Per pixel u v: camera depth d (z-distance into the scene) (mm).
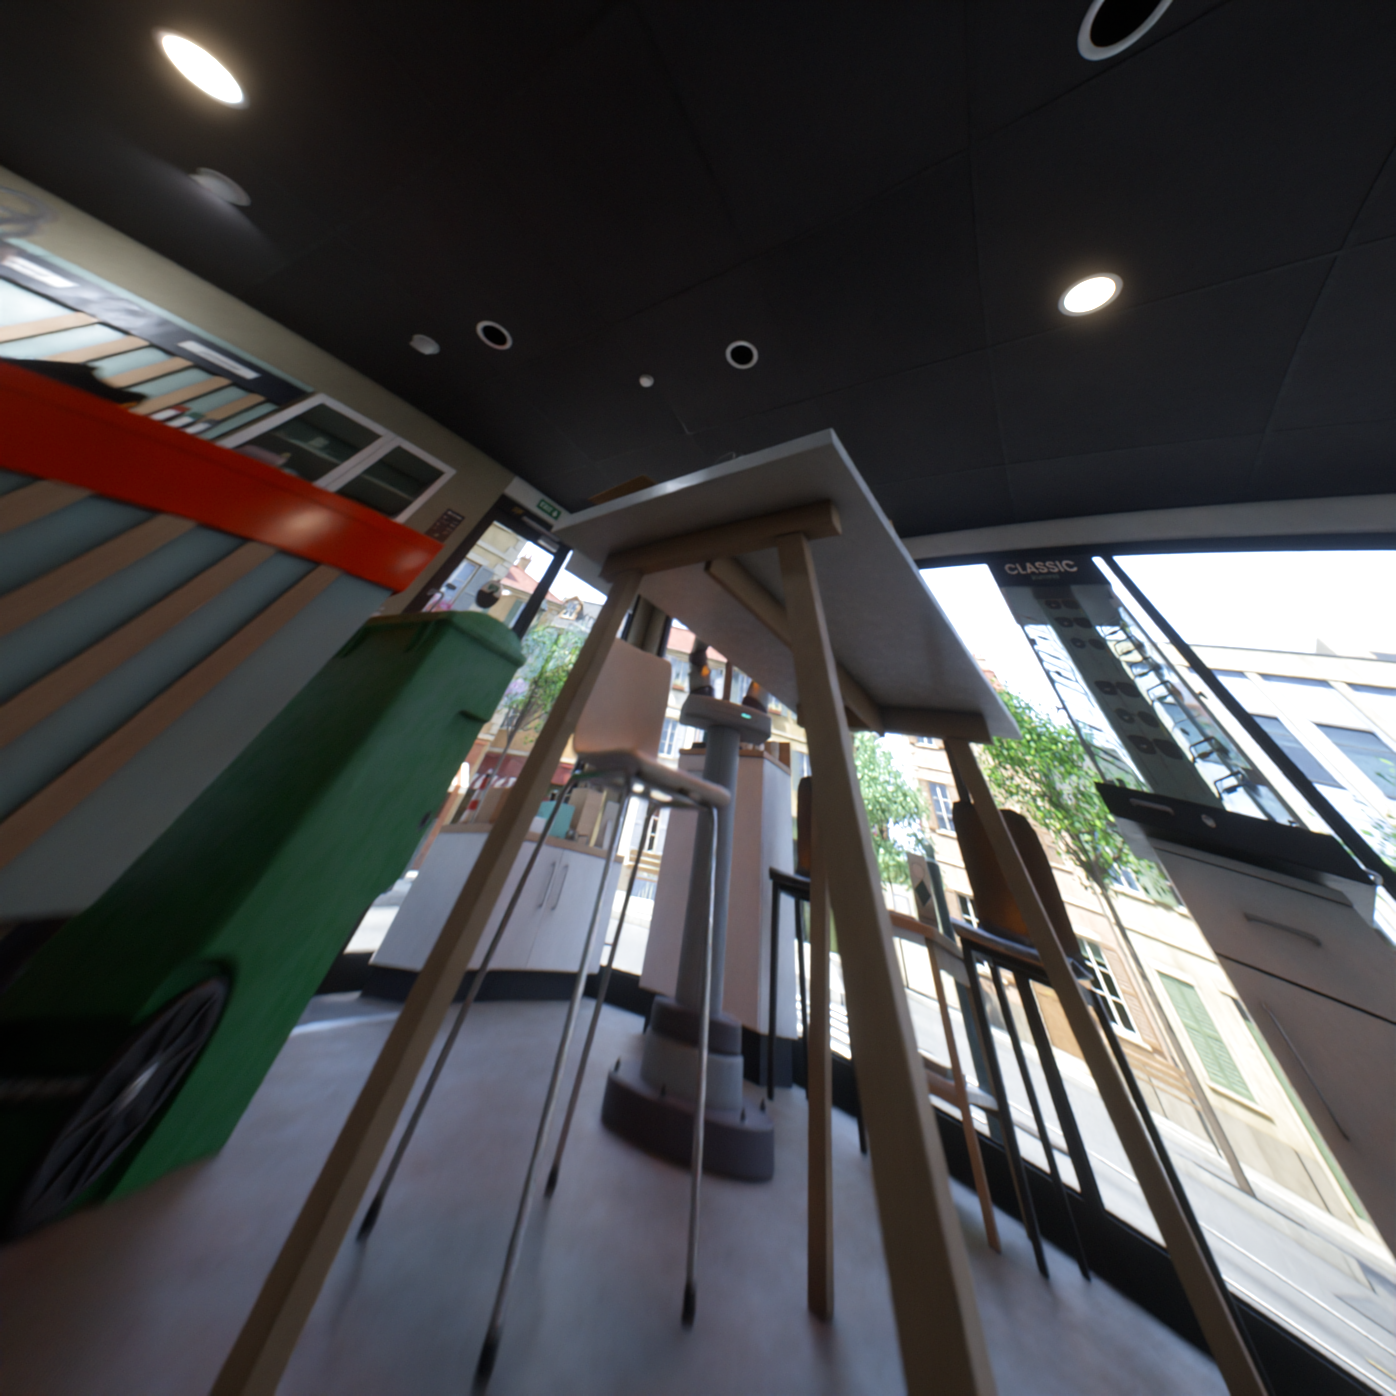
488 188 2196
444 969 574
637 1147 1284
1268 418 2485
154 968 1065
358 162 2231
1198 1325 1798
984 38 1609
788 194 1990
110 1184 1017
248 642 1114
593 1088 1578
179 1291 801
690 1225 875
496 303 2663
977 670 1082
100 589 1025
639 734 1426
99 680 998
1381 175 1801
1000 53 1628
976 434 2828
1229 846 1664
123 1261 865
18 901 917
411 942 2459
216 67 2084
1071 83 1666
